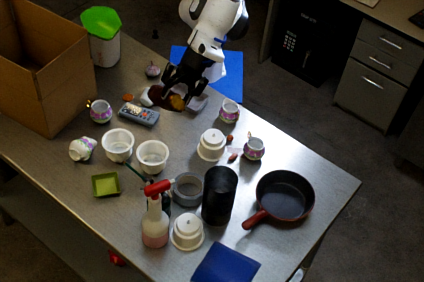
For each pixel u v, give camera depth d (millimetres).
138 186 1716
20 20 1873
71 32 1760
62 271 2439
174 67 1447
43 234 2275
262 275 1553
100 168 1748
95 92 1919
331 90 3419
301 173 1816
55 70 1645
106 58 2013
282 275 1559
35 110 1704
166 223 1514
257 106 3260
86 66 1790
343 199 1761
